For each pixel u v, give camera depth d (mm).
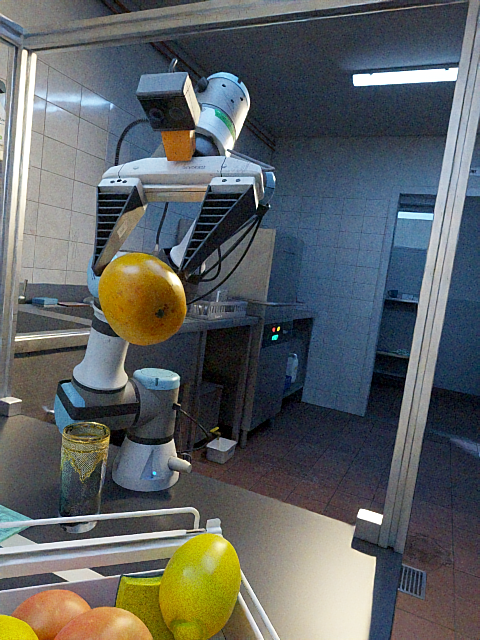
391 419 4198
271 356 3166
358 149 4094
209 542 420
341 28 2426
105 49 2310
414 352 698
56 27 965
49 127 2081
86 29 943
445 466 3180
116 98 2434
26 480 800
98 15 2235
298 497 2446
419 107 3307
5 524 423
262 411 3175
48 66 2025
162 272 311
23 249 2058
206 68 3112
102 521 706
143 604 430
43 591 401
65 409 734
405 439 710
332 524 783
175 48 2822
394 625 1592
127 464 821
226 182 392
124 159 2565
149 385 812
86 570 591
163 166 421
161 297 307
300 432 3511
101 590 449
